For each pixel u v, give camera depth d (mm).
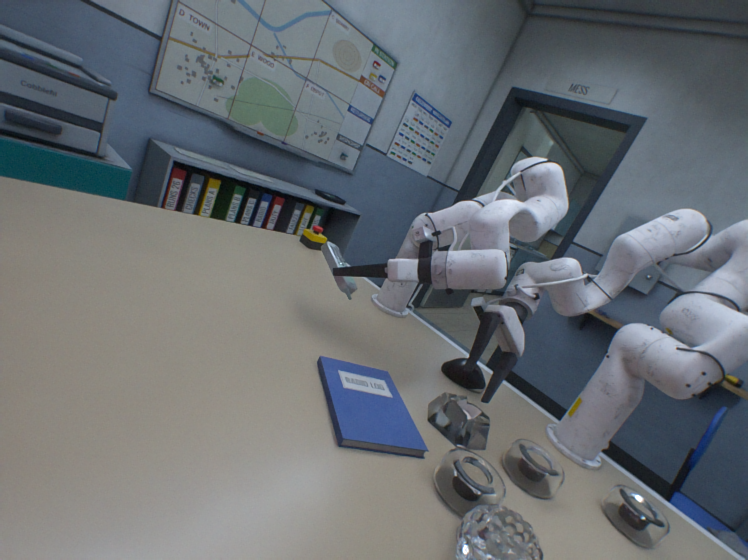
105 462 385
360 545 423
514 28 3200
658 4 2496
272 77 2087
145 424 446
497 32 3090
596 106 2859
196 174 1824
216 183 1911
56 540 308
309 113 2343
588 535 604
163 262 836
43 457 363
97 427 416
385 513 477
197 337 643
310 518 427
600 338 2780
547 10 3077
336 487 482
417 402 757
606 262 874
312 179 2628
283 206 2369
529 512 596
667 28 2581
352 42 2290
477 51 3050
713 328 689
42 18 1424
